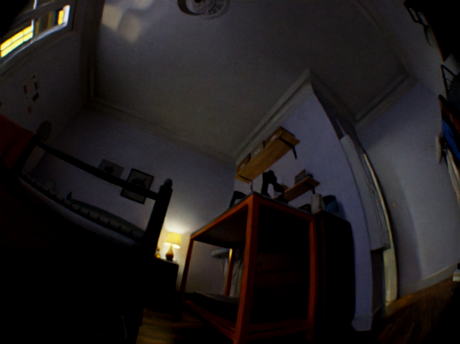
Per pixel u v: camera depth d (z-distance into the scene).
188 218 2.775
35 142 0.439
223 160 3.722
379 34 1.047
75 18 0.980
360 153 1.353
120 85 2.489
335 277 0.741
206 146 3.578
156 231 0.571
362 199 1.060
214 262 2.592
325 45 1.586
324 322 0.555
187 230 2.665
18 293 0.100
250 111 2.779
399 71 1.324
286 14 1.378
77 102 2.406
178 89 2.565
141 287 0.447
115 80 2.393
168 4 1.377
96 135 2.600
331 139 1.575
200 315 0.759
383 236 0.796
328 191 1.425
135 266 0.487
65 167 2.053
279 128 2.134
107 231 0.545
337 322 0.584
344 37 1.375
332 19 1.225
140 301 0.419
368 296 0.655
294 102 2.412
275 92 2.408
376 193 1.092
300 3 1.188
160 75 2.353
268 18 1.483
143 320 0.835
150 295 1.880
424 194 1.061
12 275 0.102
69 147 2.216
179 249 2.451
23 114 1.051
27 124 1.215
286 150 2.253
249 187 2.938
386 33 0.954
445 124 0.465
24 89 0.872
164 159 3.094
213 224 1.125
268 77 2.222
